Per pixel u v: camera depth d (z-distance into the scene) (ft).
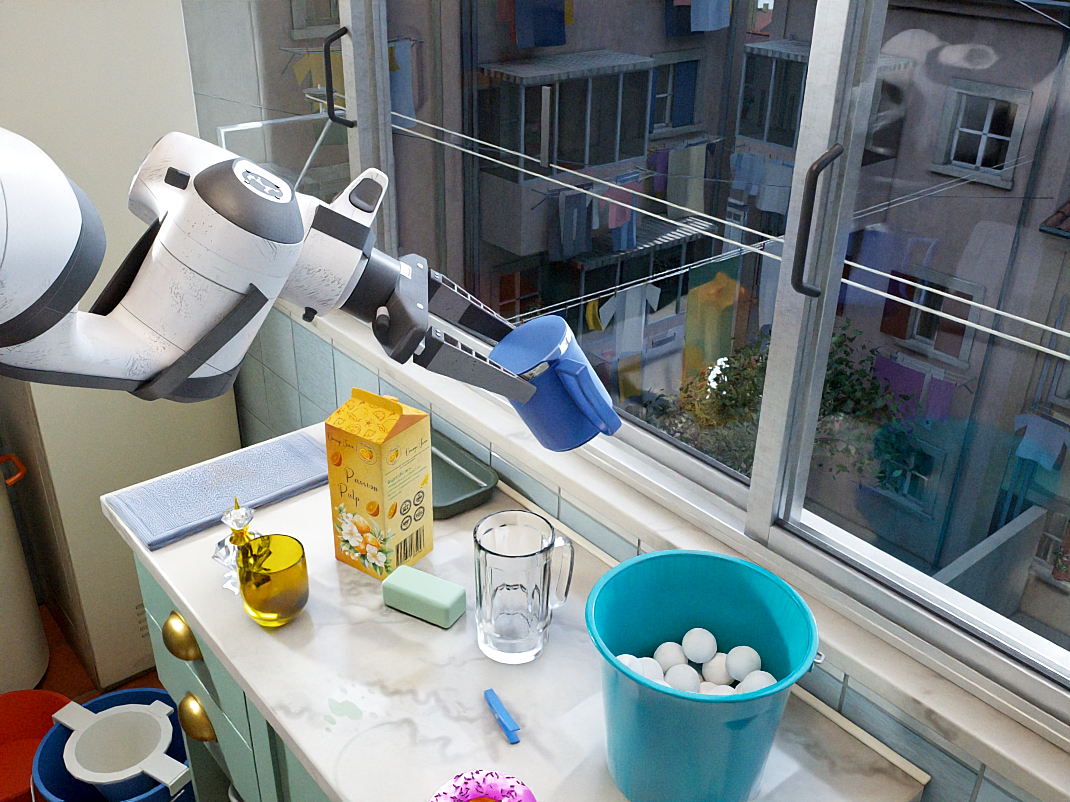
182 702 4.678
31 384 6.167
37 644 7.256
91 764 5.933
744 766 2.989
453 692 3.566
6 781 6.653
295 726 3.413
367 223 2.787
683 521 4.002
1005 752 2.981
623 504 4.101
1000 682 3.132
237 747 4.324
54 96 5.654
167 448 6.919
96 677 7.325
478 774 3.109
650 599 3.345
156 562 4.192
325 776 3.234
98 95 5.799
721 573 3.317
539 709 3.502
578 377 2.857
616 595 3.243
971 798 3.170
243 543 3.974
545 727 3.429
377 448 3.806
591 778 3.241
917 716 3.185
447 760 3.296
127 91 5.891
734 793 3.048
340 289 2.736
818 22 2.964
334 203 2.765
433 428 5.138
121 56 5.800
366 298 2.808
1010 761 2.963
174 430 6.902
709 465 4.071
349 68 5.046
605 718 3.156
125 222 6.166
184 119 6.162
